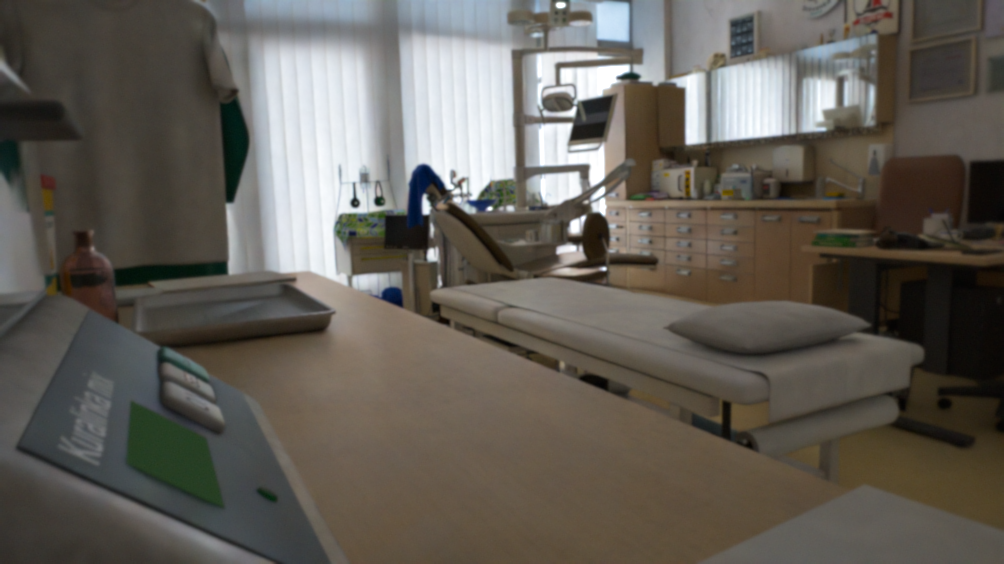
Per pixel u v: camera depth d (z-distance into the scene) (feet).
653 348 5.956
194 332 2.190
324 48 17.190
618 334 6.535
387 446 1.269
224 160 6.958
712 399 5.295
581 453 1.202
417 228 15.637
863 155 15.347
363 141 17.949
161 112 5.896
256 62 16.551
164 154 5.941
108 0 5.793
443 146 18.865
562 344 7.001
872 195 15.248
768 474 1.084
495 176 19.737
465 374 1.750
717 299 17.362
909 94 14.189
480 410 1.459
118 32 5.709
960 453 8.484
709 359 5.484
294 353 2.052
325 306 2.488
